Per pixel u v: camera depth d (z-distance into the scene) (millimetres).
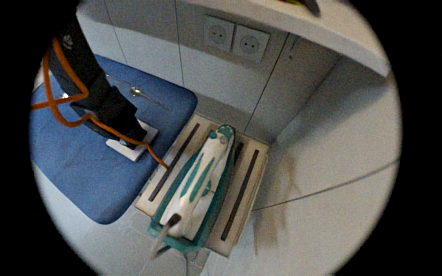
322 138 285
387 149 132
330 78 354
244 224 328
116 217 311
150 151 356
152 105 445
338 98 281
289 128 537
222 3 163
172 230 199
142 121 416
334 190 192
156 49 567
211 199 277
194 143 411
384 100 158
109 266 882
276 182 429
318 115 345
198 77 591
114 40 620
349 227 139
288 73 427
